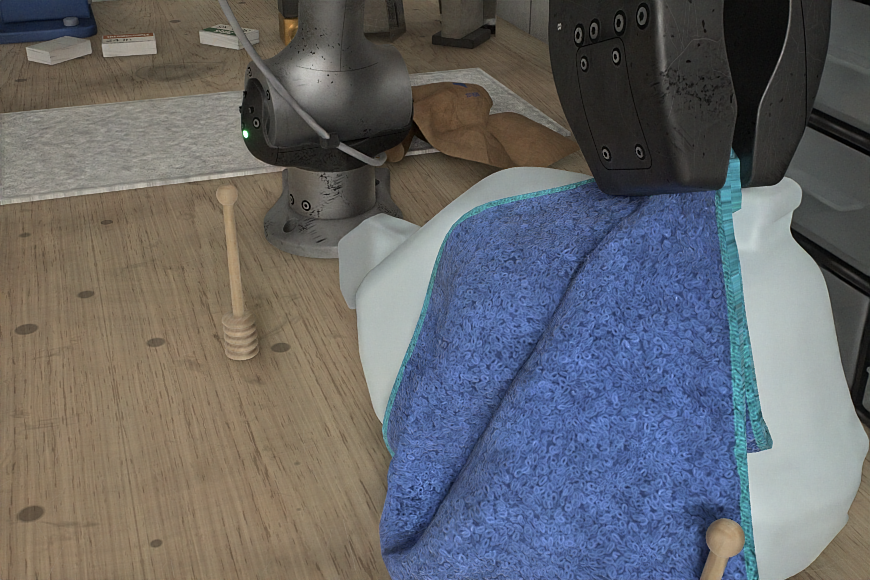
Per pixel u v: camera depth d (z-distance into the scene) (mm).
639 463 375
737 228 419
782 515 413
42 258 755
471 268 434
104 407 587
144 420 576
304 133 725
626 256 384
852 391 581
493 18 1316
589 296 388
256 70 721
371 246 576
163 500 516
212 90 1118
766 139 343
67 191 857
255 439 561
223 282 723
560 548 379
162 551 483
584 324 387
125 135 978
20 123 1008
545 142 925
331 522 502
